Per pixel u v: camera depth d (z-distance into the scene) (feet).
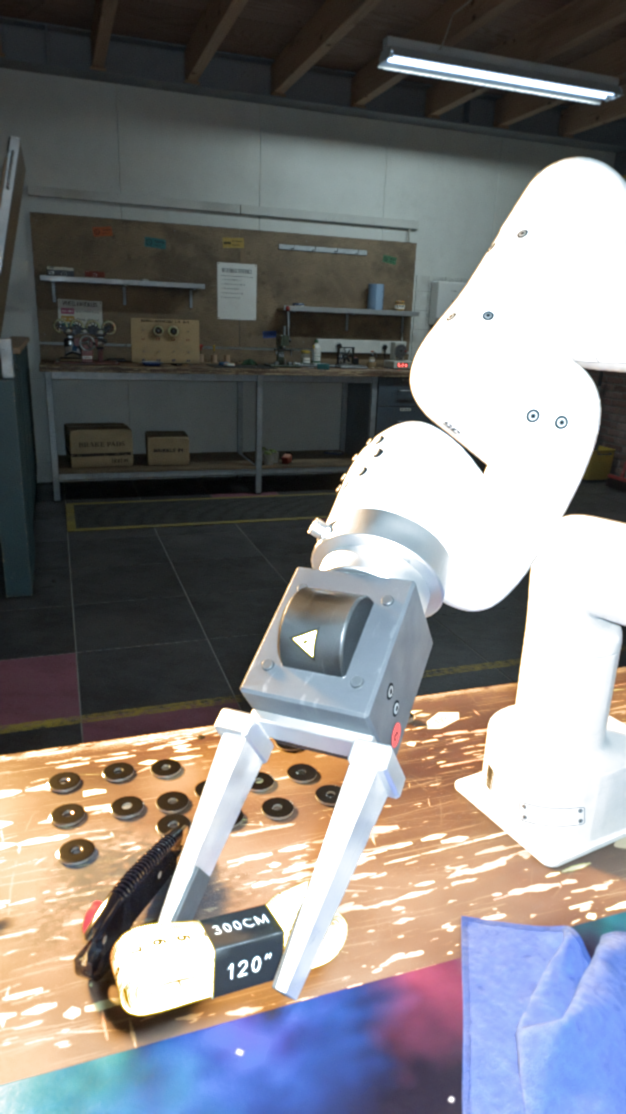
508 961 1.700
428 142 18.588
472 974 1.662
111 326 17.375
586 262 1.444
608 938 1.755
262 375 16.804
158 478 18.906
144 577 11.735
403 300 19.543
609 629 2.012
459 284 19.520
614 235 1.476
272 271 18.208
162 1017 1.542
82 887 1.879
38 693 8.039
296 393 19.428
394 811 2.225
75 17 14.421
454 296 19.575
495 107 18.499
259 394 16.914
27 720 7.500
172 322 16.935
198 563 12.507
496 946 1.740
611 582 1.844
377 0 11.622
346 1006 1.579
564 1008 1.570
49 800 2.212
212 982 0.956
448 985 1.639
